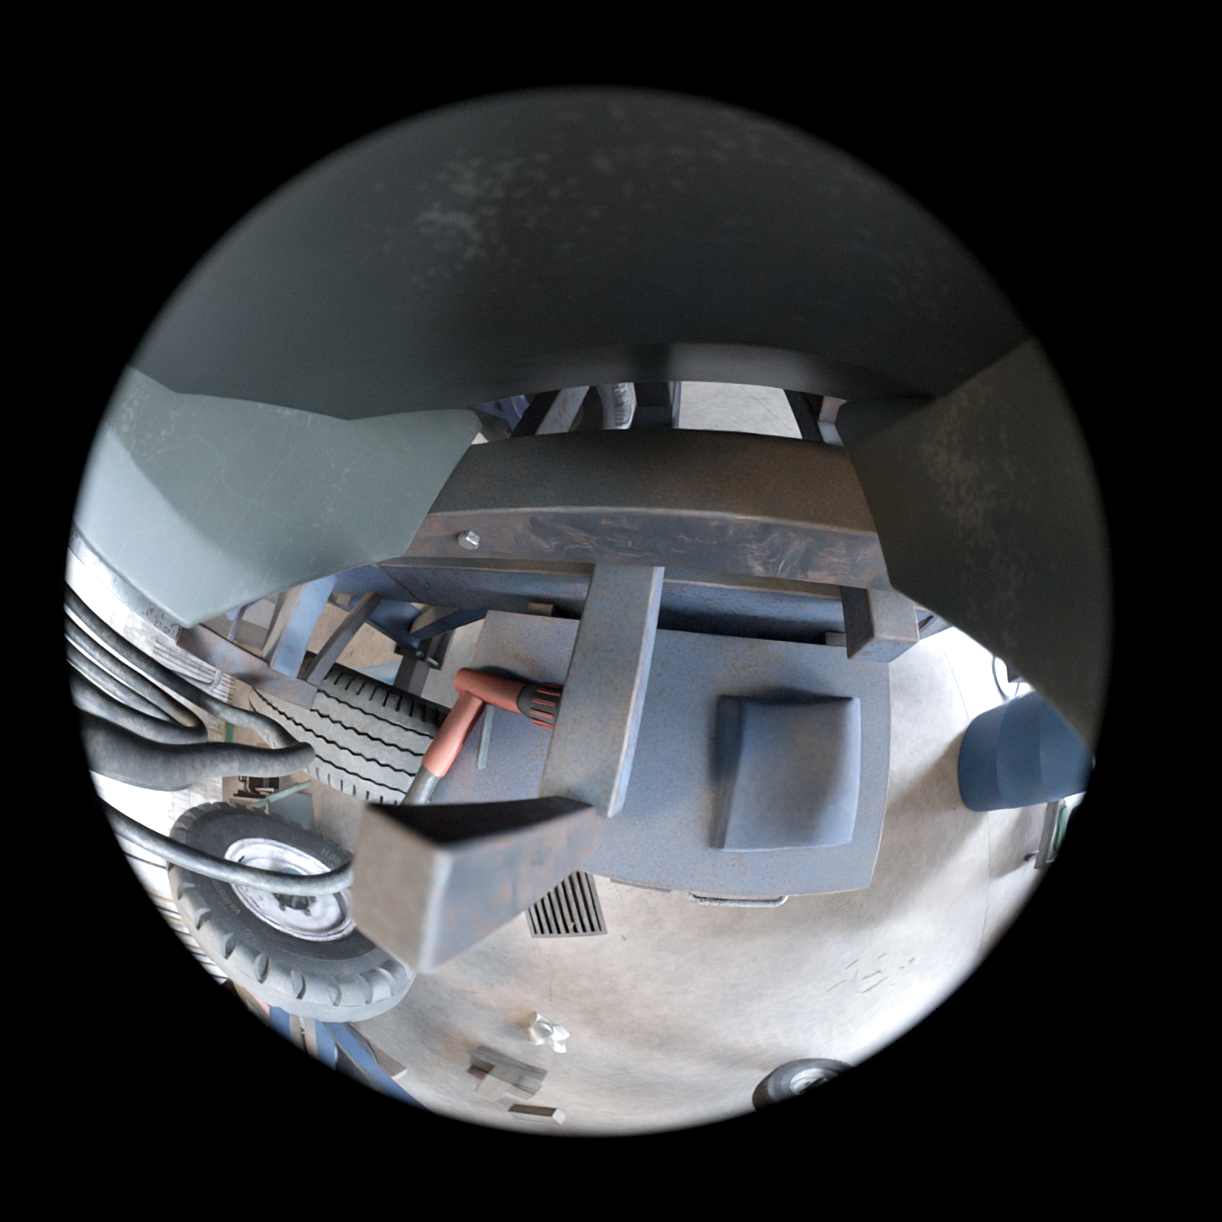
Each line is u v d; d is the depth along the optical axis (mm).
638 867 272
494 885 86
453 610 627
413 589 552
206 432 81
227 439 98
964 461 77
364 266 52
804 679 319
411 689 911
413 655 932
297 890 172
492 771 349
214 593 111
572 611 485
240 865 131
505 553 331
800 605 336
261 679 367
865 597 243
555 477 275
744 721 311
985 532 71
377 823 71
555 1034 554
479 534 309
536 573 409
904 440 128
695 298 85
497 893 88
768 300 75
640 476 254
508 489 282
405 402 190
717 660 354
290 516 160
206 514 98
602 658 273
